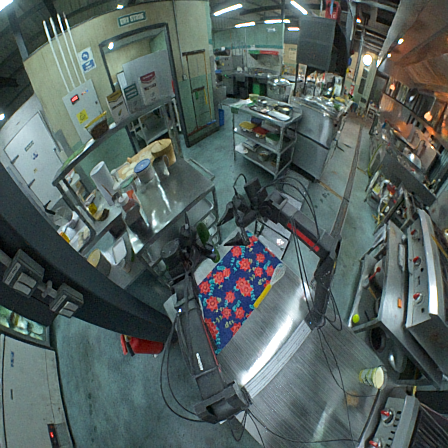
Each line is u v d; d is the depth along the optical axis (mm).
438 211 559
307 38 1081
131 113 739
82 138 1334
